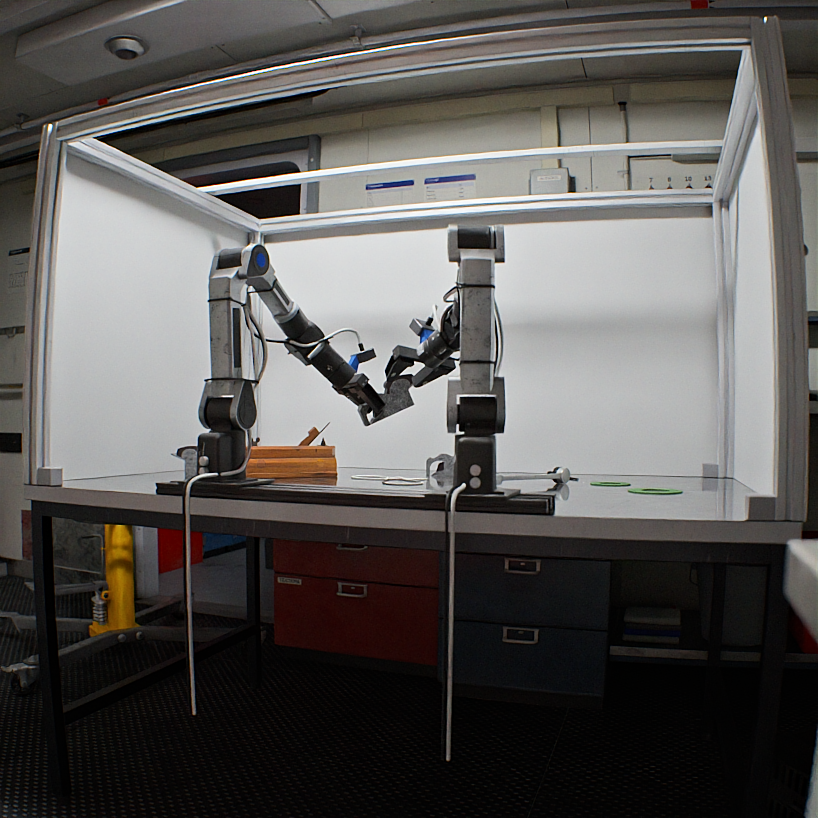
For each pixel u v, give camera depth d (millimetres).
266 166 3138
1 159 3173
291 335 1483
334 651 2420
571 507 1165
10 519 3618
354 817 1446
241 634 2130
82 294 1548
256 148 3077
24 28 2119
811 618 345
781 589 964
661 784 1561
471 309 1129
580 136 2669
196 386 1989
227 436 1272
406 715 2035
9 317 3635
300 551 2464
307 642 2454
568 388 1964
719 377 1803
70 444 1523
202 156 3171
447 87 2771
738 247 1636
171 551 3970
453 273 2067
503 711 2065
